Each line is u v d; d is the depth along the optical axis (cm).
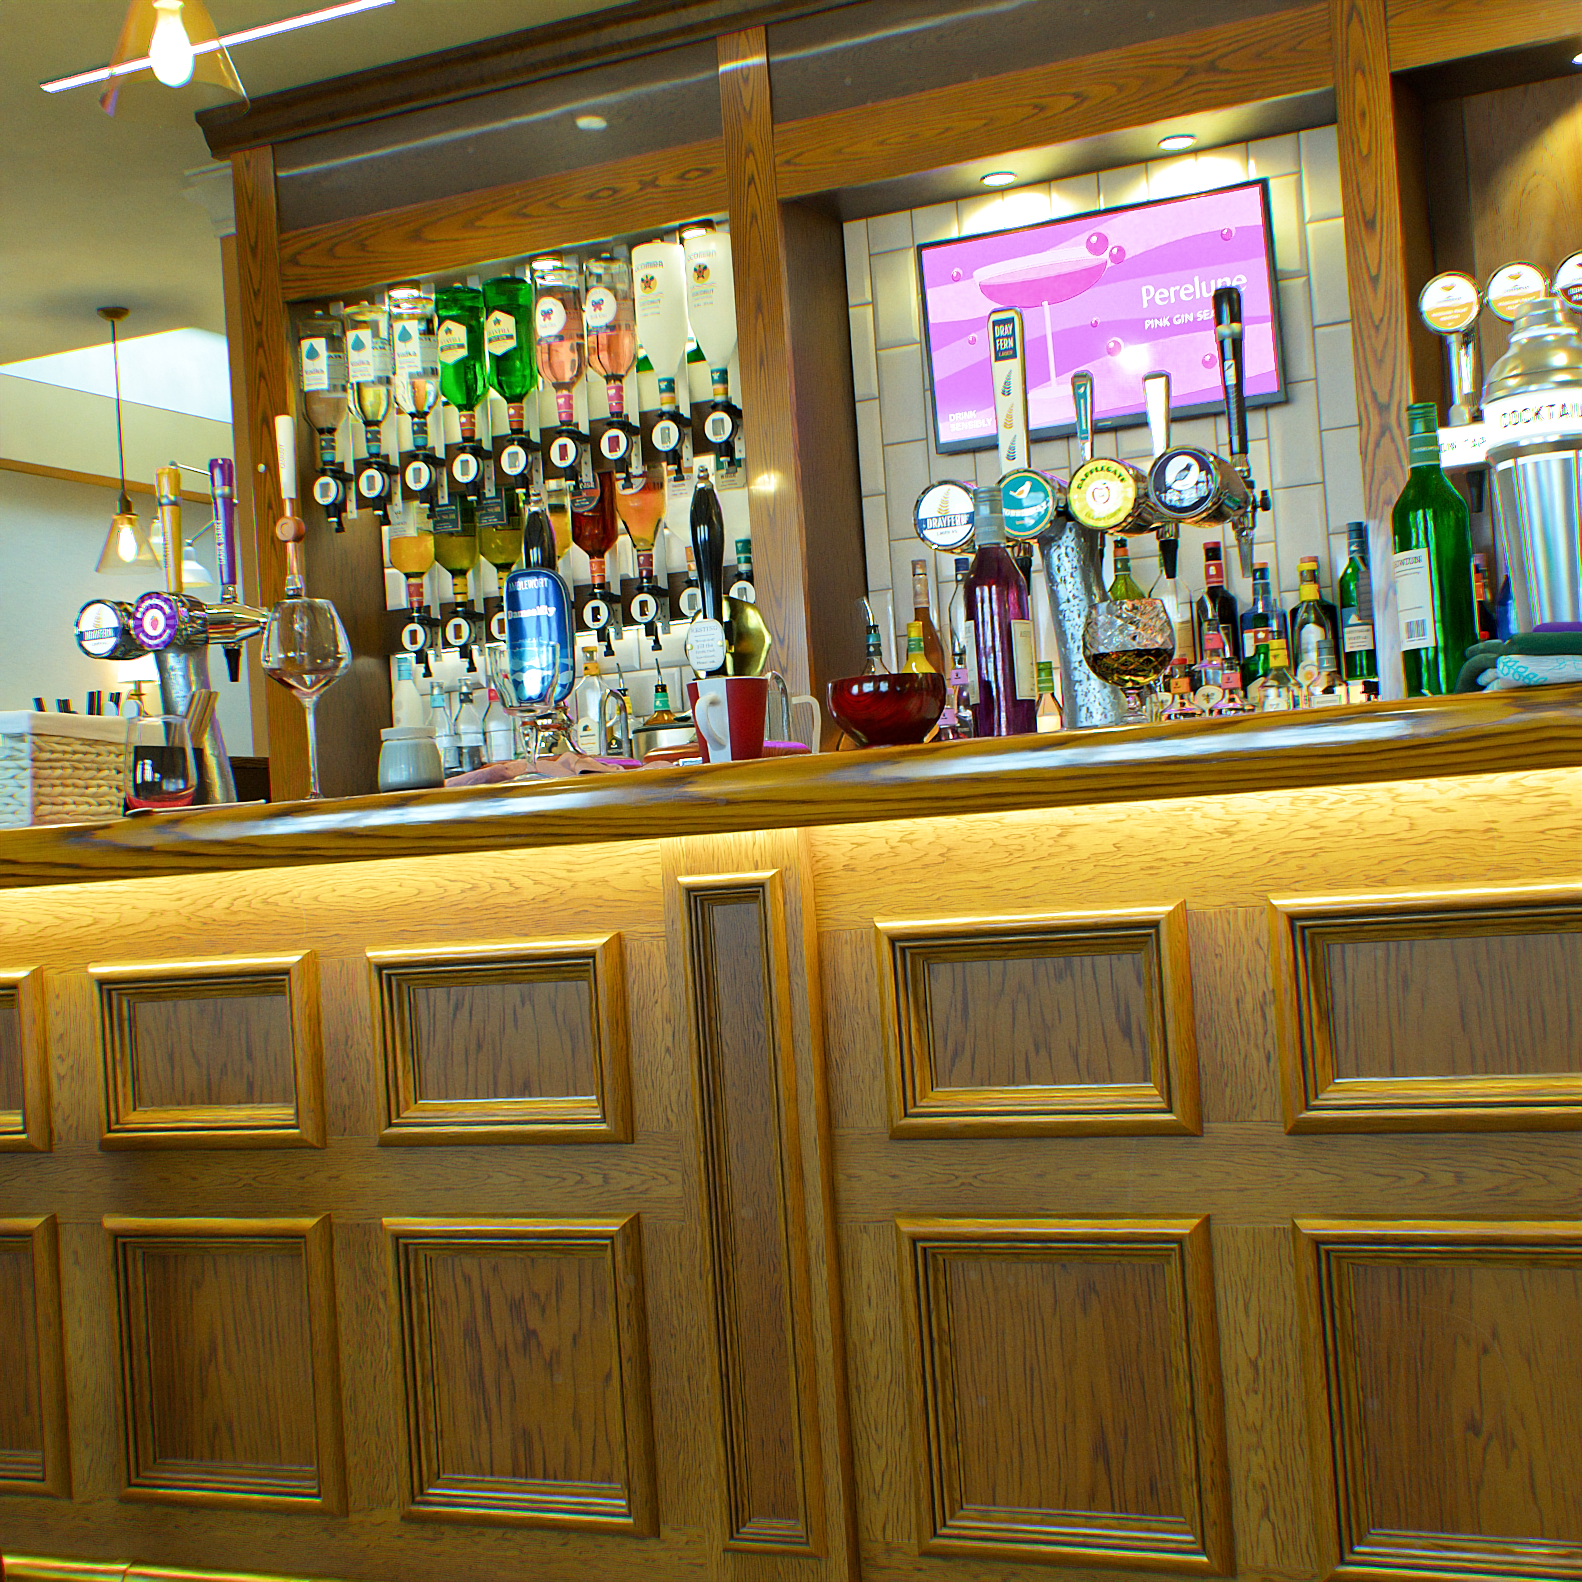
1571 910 210.0
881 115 464.3
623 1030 253.2
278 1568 273.8
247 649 579.0
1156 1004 227.4
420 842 252.9
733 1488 243.8
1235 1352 224.9
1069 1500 233.3
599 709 325.8
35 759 290.2
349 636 540.8
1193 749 215.8
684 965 245.9
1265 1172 223.6
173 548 350.3
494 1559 261.0
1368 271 422.8
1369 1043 220.4
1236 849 224.7
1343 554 456.8
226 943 277.0
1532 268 271.5
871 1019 241.2
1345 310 456.6
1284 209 461.7
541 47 494.3
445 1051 265.0
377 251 516.3
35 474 797.3
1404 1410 219.1
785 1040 241.0
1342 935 220.6
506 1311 261.6
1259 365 458.8
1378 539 422.1
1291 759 212.0
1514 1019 214.7
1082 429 301.2
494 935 260.9
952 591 492.0
